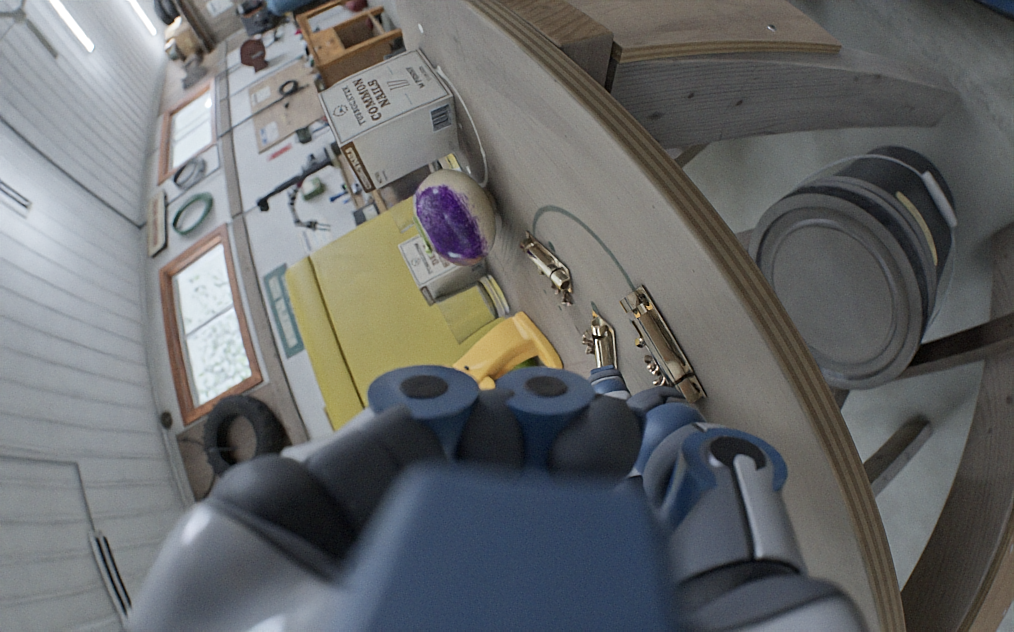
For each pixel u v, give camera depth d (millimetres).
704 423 84
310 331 1157
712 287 131
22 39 1085
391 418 62
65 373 1608
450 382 77
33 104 1461
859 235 317
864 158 412
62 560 892
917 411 504
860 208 296
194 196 3250
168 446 2427
